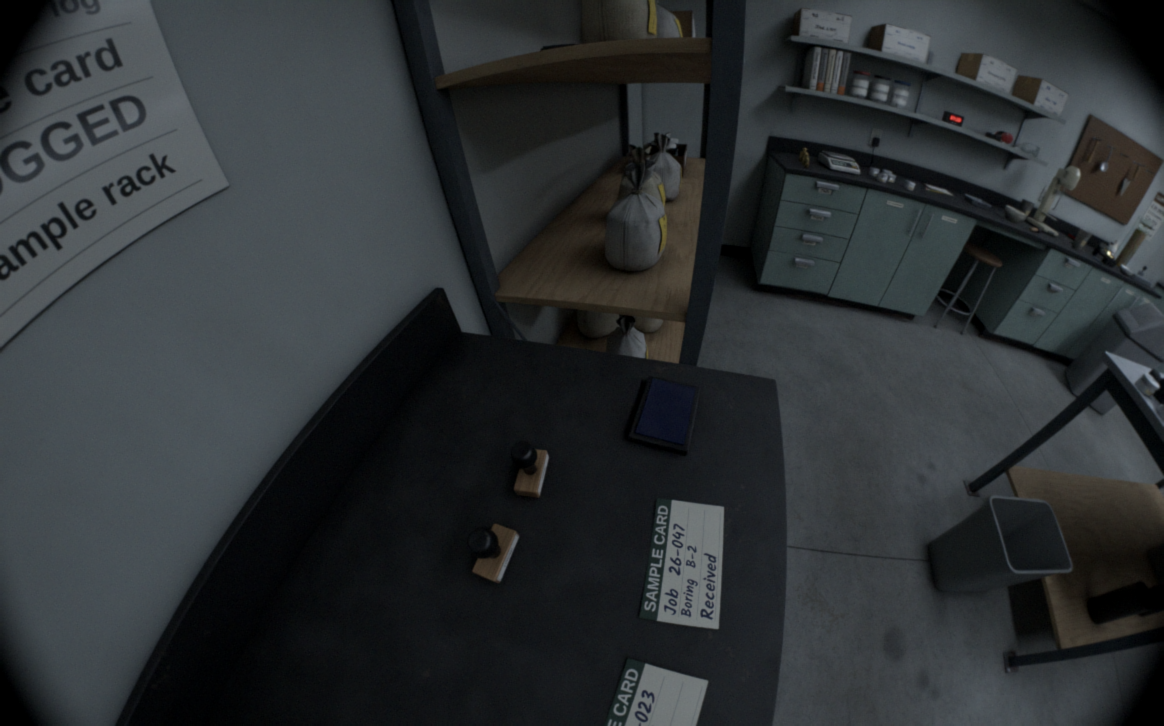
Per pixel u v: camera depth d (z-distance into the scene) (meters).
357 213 0.358
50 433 0.086
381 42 0.293
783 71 1.455
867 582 0.850
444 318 0.544
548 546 0.319
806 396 1.471
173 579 0.174
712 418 0.412
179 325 0.189
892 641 0.688
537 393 0.472
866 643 0.713
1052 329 1.180
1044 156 0.904
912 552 0.871
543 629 0.261
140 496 0.156
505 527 0.318
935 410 1.280
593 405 0.447
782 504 0.319
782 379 1.566
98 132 0.082
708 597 0.265
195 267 0.194
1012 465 0.759
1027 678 0.388
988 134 1.013
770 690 0.197
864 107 1.395
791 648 0.770
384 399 0.442
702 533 0.311
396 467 0.400
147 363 0.164
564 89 0.824
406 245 0.454
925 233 1.309
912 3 0.821
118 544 0.130
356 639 0.248
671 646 0.240
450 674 0.231
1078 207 0.911
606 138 1.297
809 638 0.778
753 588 0.265
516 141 0.667
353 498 0.368
